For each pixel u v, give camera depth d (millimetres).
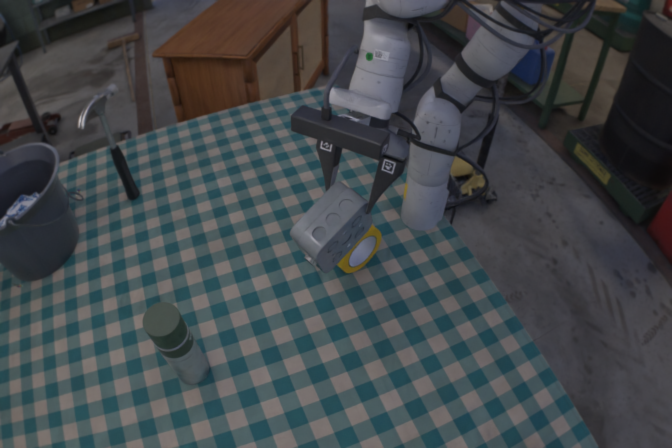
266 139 1260
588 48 3534
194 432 739
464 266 968
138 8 4056
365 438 735
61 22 3755
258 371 820
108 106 2825
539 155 2406
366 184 1135
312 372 819
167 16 3906
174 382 801
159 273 965
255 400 782
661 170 1921
